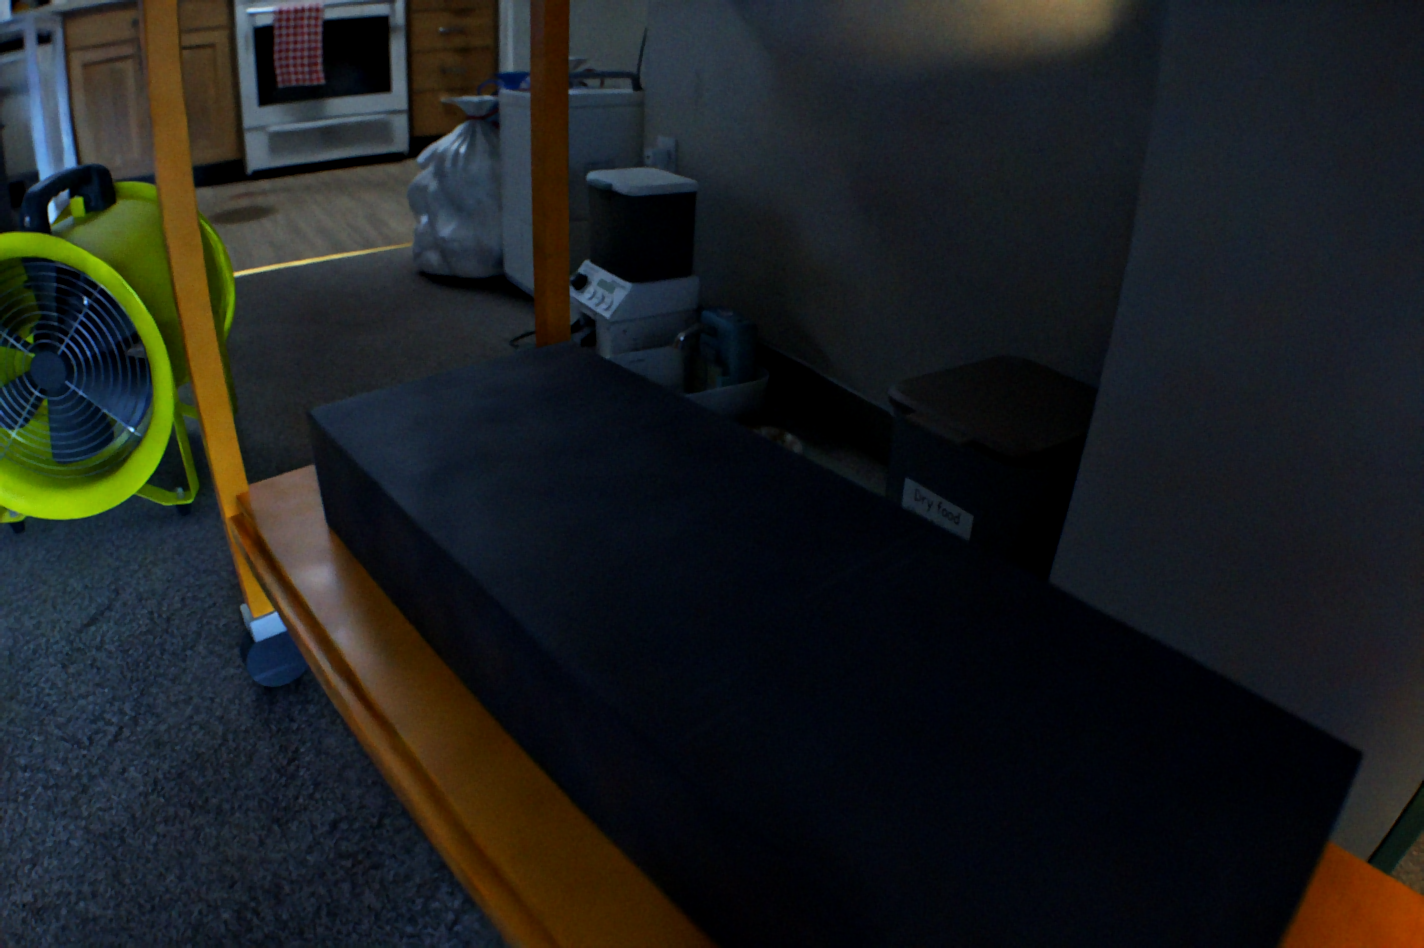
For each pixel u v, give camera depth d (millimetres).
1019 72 914
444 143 1949
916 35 1024
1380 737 461
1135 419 583
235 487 697
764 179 1372
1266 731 366
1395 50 358
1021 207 971
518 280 1869
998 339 1057
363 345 1634
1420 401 405
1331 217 424
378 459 557
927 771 347
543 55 730
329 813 679
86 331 923
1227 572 544
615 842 421
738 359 1345
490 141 1927
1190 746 359
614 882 405
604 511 514
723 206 1489
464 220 1939
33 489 935
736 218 1466
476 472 548
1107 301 906
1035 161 935
